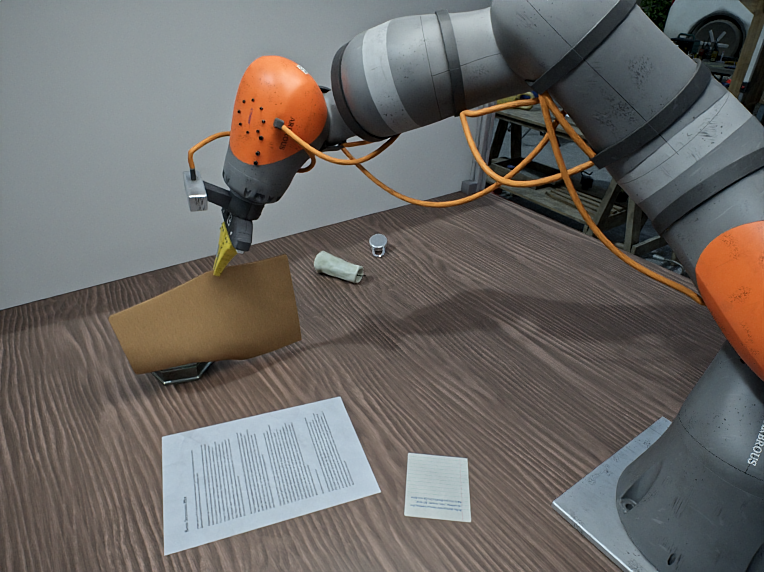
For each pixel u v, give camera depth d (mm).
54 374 967
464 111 659
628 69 506
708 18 8523
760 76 3990
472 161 1805
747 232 492
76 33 1006
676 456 661
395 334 1107
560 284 1308
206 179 1280
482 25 643
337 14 1297
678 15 8812
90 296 1192
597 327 1153
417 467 813
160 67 1116
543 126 3132
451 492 776
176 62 1130
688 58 523
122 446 830
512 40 541
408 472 805
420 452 839
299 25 1253
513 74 642
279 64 711
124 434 851
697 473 629
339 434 866
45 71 1002
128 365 995
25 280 1138
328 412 907
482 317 1172
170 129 1181
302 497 761
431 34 622
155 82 1122
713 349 1099
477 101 675
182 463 805
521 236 1538
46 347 1033
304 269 1330
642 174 550
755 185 493
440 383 981
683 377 1018
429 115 666
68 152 1083
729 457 596
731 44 8314
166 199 1243
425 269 1350
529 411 926
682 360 1064
